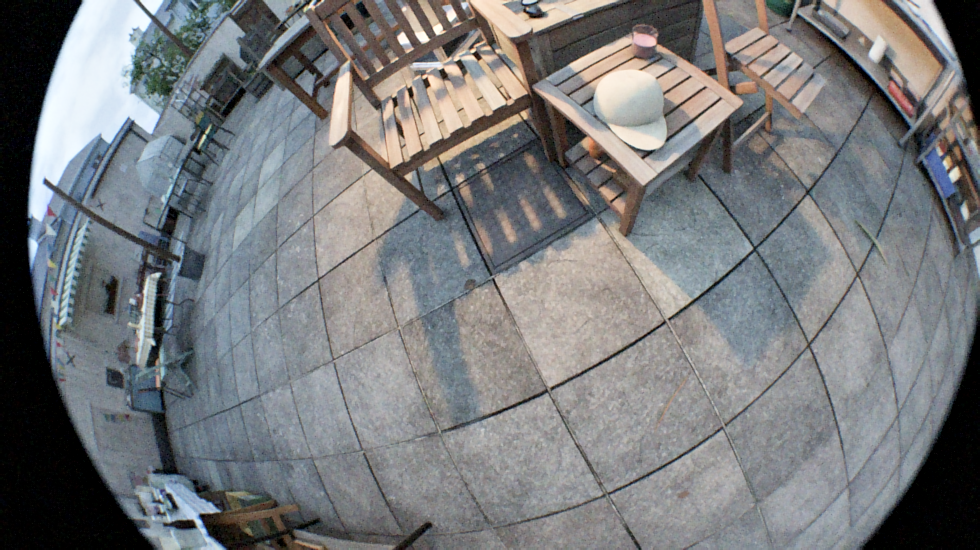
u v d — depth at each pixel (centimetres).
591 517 60.2
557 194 111.9
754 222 83.0
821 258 66.8
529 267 103.6
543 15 77.8
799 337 61.3
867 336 44.0
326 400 104.2
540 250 105.4
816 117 84.4
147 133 321.2
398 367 102.0
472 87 153.4
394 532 69.4
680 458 61.4
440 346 101.1
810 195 76.7
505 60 95.1
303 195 167.5
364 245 131.2
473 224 117.6
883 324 40.0
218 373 138.1
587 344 87.4
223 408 122.7
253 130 288.4
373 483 82.3
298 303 131.8
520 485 72.3
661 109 58.8
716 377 69.2
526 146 125.2
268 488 87.1
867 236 57.1
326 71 255.2
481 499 72.4
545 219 109.0
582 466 70.4
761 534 29.2
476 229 116.6
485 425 84.9
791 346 61.6
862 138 68.4
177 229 354.9
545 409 82.3
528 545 59.3
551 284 98.9
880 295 45.5
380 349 107.3
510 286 102.9
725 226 86.7
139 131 287.2
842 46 68.1
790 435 47.3
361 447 91.4
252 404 115.8
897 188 49.9
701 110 59.9
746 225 83.8
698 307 80.5
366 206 141.1
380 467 85.3
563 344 89.7
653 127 59.6
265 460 96.8
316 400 105.5
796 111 49.9
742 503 42.5
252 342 135.2
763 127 94.0
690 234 90.2
